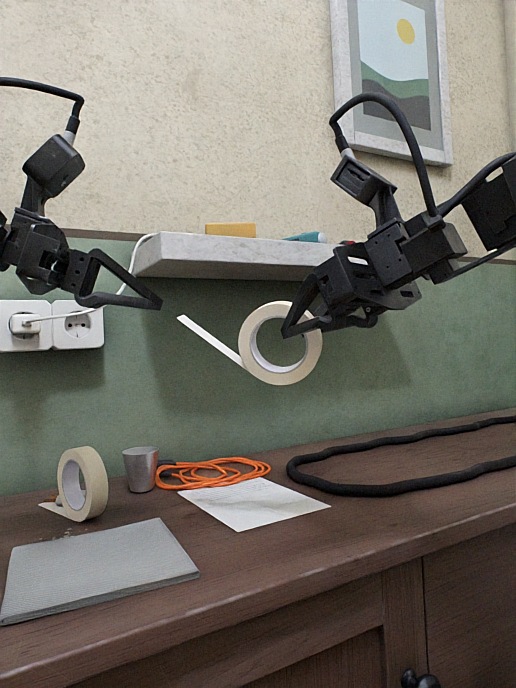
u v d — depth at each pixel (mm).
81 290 431
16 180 726
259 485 672
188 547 475
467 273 1223
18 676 302
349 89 1019
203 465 784
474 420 1102
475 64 1272
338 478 689
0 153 716
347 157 424
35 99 743
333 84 1033
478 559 535
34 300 689
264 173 940
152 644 343
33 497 671
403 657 475
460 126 1232
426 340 1141
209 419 863
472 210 371
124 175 806
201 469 780
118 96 806
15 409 713
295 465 741
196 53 879
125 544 477
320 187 1006
